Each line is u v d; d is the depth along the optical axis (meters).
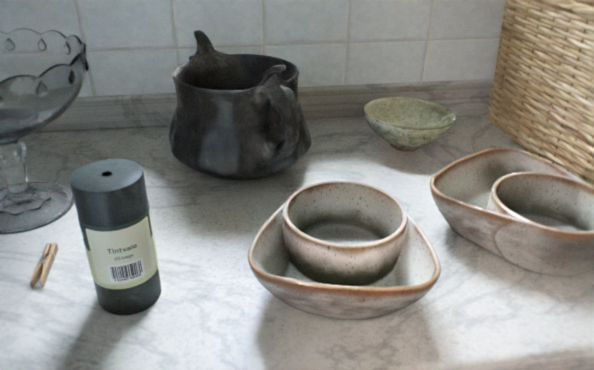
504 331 0.523
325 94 0.969
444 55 0.979
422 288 0.483
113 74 0.903
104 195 0.463
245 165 0.699
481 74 1.010
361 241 0.638
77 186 0.468
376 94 0.985
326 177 0.794
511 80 0.885
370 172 0.809
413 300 0.496
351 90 0.973
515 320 0.537
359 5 0.907
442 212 0.643
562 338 0.516
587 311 0.549
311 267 0.563
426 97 1.004
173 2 0.858
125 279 0.513
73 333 0.516
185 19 0.875
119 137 0.911
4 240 0.648
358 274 0.554
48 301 0.555
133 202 0.482
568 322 0.535
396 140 0.829
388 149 0.879
